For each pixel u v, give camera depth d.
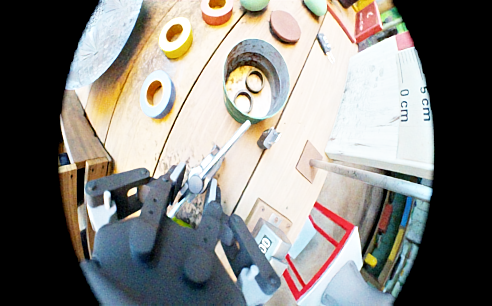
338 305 0.298
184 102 0.205
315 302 0.391
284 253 0.172
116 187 0.052
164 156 0.197
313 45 0.237
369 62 0.175
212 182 0.132
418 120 0.051
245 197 0.225
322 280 0.379
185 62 0.194
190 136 0.204
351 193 1.299
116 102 0.170
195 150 0.206
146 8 0.160
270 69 0.190
